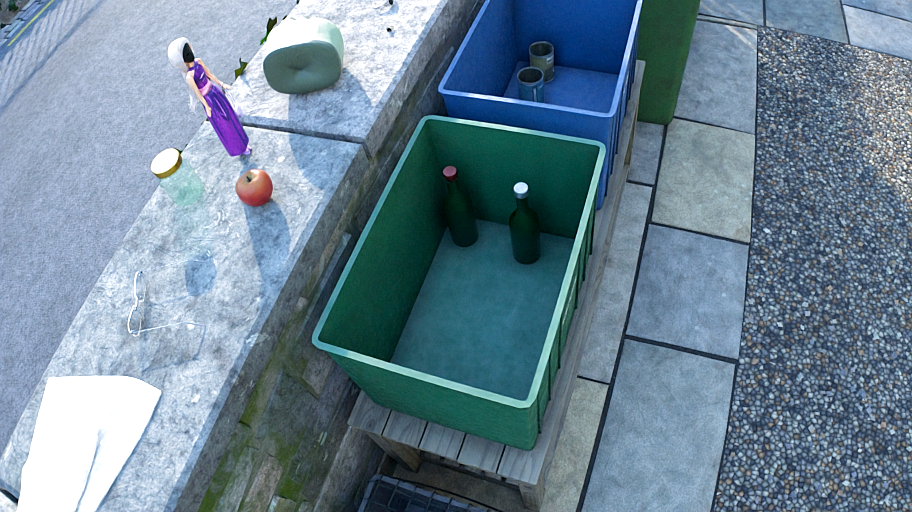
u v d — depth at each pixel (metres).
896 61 2.298
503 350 1.285
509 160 1.249
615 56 1.642
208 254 1.000
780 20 2.527
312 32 1.103
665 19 1.809
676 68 1.978
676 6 1.749
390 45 1.239
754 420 1.604
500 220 1.452
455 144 1.266
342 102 1.159
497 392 1.236
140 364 0.900
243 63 1.242
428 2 1.312
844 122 2.143
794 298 1.784
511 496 1.606
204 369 0.878
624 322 1.840
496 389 1.240
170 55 0.888
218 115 1.007
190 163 1.138
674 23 1.810
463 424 1.137
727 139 2.169
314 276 1.079
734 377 1.687
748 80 2.328
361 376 1.077
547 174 1.244
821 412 1.575
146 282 0.989
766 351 1.705
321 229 1.029
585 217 1.032
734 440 1.585
